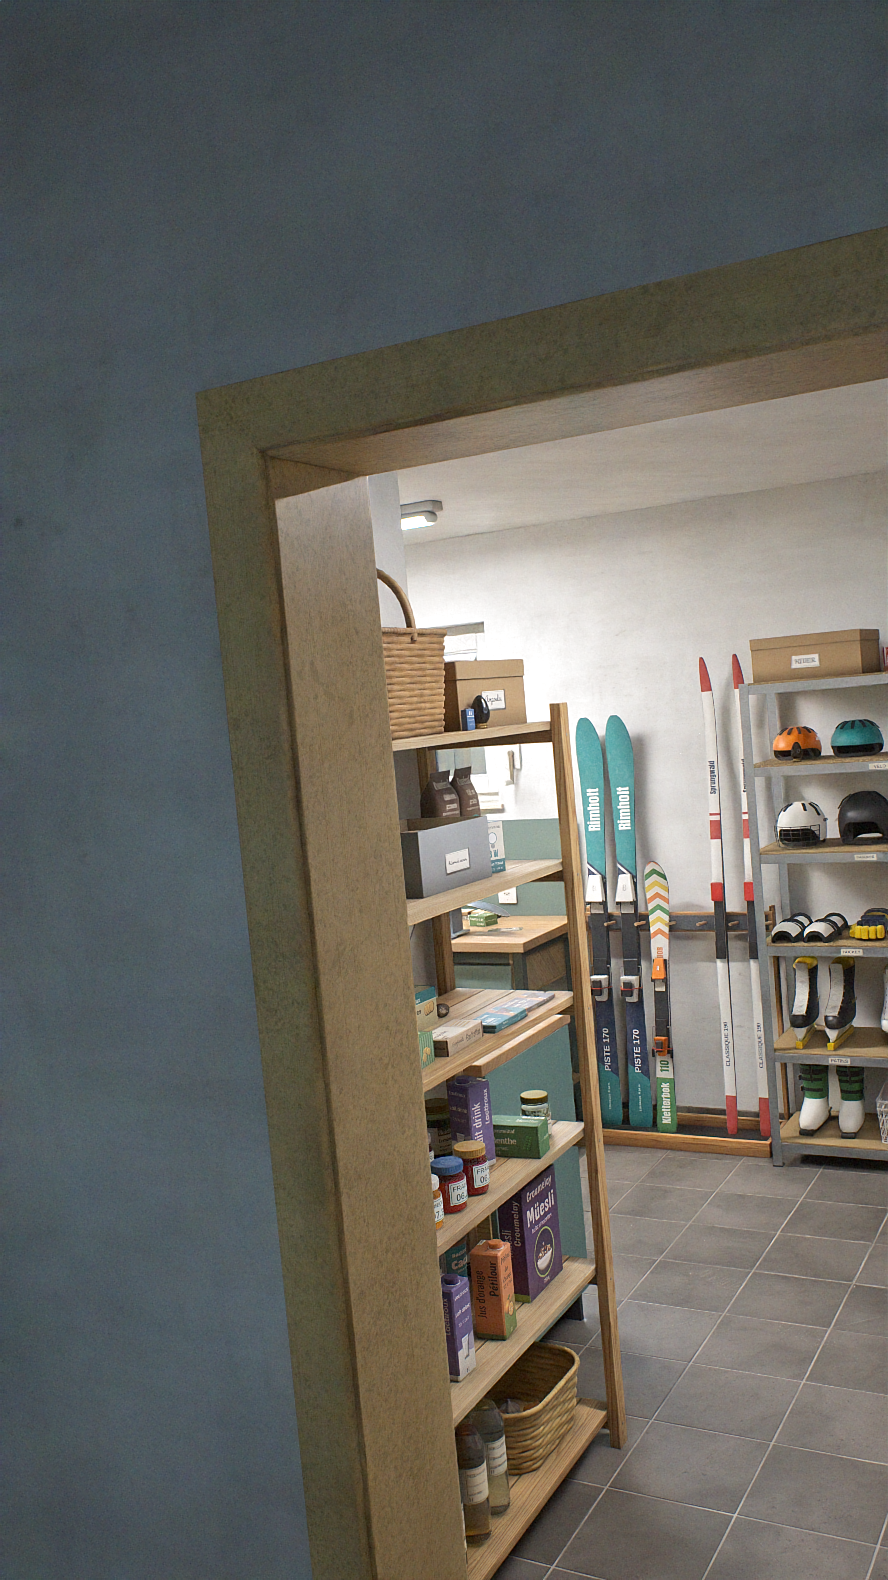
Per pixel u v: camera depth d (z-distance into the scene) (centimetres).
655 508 540.5
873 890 515.0
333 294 107.5
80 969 128.0
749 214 91.4
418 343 102.7
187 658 118.2
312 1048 114.4
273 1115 117.0
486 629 581.6
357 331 106.8
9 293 123.6
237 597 113.2
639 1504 300.9
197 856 119.9
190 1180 124.2
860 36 87.0
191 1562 129.0
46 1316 135.1
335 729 118.6
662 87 93.4
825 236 89.2
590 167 96.4
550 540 563.4
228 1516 126.2
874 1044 494.0
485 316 101.4
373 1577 118.5
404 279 104.3
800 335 89.5
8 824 130.6
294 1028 115.0
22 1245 135.7
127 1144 127.5
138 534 119.3
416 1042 128.5
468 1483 274.9
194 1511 128.2
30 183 121.1
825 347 91.1
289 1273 117.9
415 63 102.0
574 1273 318.9
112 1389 131.7
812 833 510.5
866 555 503.7
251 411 110.6
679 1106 560.8
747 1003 543.3
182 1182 124.7
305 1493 119.6
